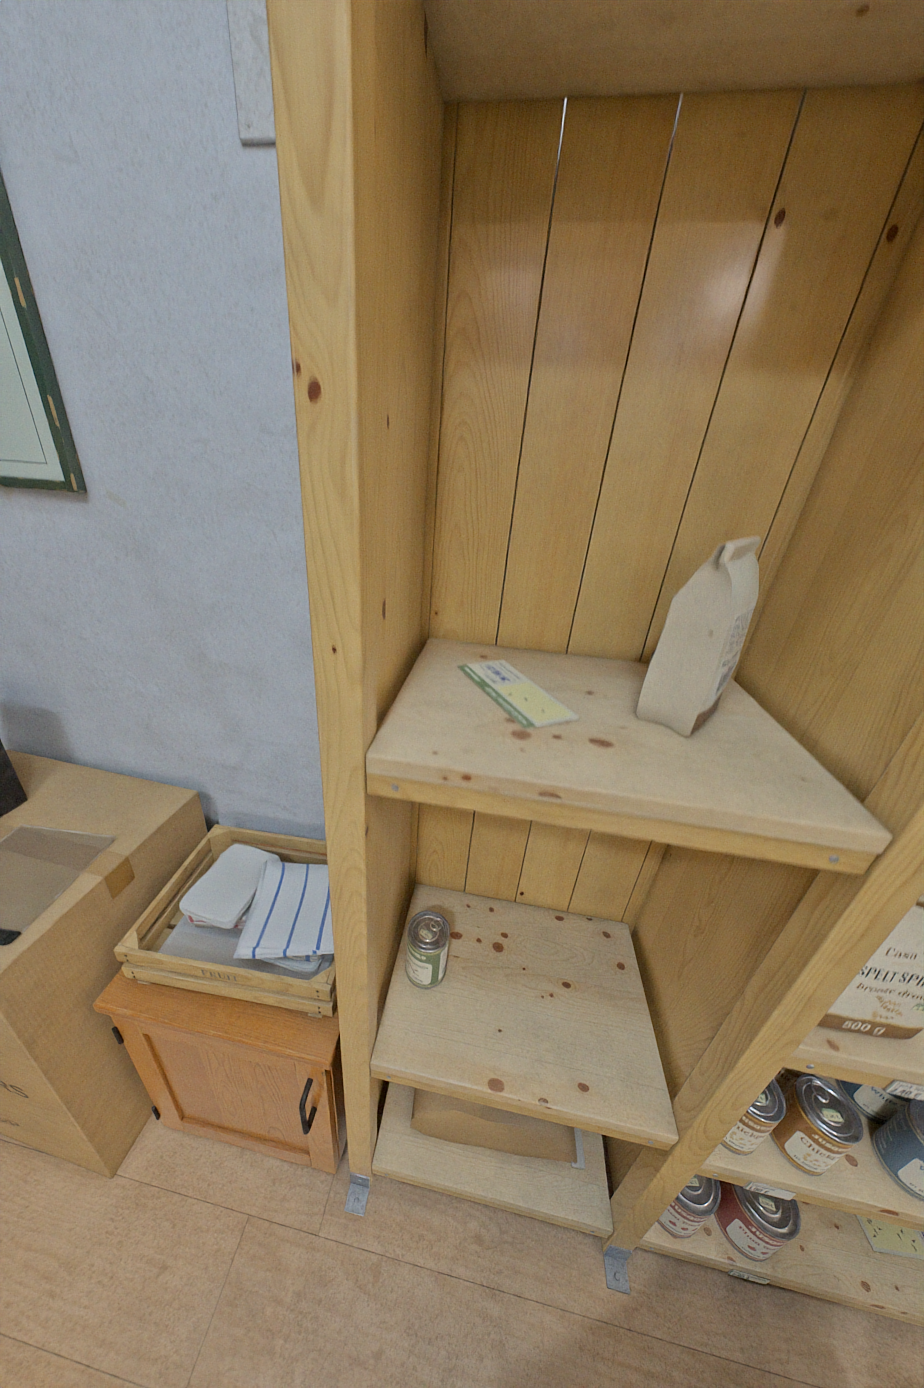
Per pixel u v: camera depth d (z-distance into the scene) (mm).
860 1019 490
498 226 486
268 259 571
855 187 430
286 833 1038
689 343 501
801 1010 459
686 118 429
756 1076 520
